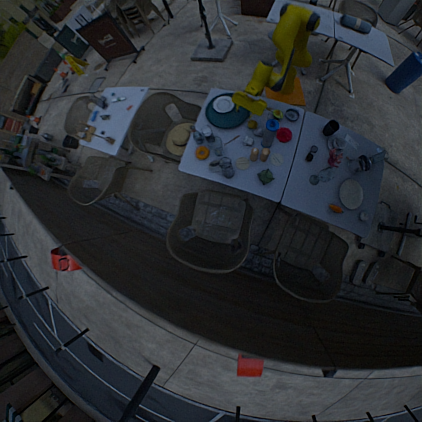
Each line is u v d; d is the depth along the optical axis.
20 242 3.015
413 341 0.546
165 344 1.894
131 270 0.923
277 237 1.613
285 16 0.349
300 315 0.973
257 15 1.550
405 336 0.639
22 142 1.545
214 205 1.292
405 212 1.257
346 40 0.737
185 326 0.634
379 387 1.108
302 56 0.609
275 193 0.917
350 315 1.038
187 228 1.798
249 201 1.668
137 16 1.559
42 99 2.881
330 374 0.455
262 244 1.643
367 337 0.698
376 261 1.356
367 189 0.790
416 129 1.146
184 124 1.311
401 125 1.219
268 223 1.632
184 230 1.803
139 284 0.821
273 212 1.621
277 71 1.573
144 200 1.909
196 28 1.792
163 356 1.911
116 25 1.223
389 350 0.518
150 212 1.890
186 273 1.177
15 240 3.170
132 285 0.783
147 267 1.045
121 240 1.286
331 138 0.823
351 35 0.715
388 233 1.259
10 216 3.301
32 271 2.824
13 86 1.980
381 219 1.284
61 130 2.407
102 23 1.130
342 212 0.815
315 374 1.448
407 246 1.240
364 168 0.747
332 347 0.622
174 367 1.881
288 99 0.997
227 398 1.710
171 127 1.364
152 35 1.972
